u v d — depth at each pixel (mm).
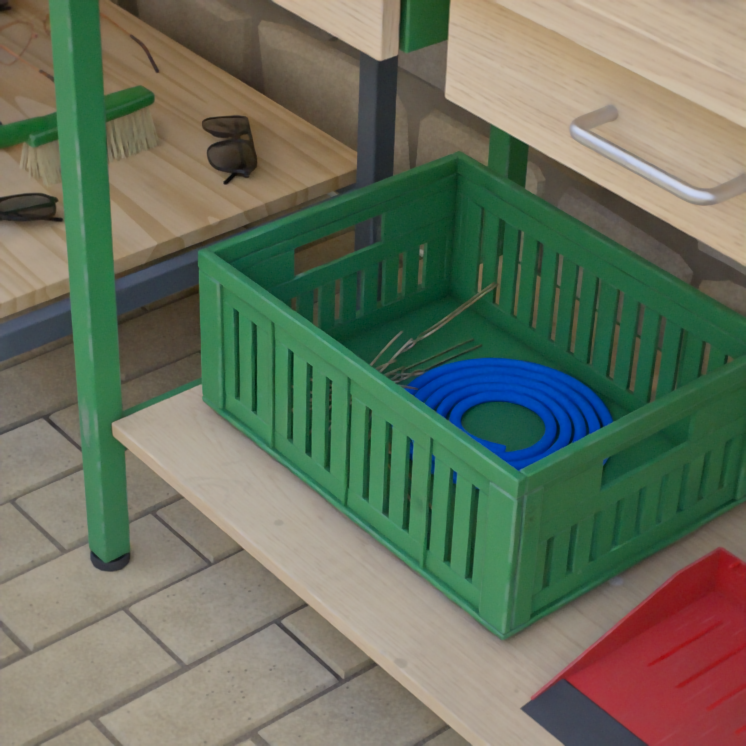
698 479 1577
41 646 1739
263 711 1676
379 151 2043
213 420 1726
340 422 1568
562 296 1743
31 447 1971
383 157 2052
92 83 1526
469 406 1719
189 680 1704
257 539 1594
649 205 1047
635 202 1055
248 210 2002
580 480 1459
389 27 1181
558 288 1924
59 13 1488
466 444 1430
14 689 1687
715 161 996
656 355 1678
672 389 1673
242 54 2525
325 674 1715
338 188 2075
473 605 1511
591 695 1451
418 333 1821
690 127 1001
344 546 1590
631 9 982
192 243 1972
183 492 1656
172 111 2173
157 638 1753
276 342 1601
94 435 1721
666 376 1671
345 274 1763
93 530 1800
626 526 1537
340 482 1603
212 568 1827
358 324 1809
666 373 1670
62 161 1575
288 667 1721
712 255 1978
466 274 1845
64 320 1873
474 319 1844
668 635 1509
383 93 2005
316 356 1560
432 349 1800
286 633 1764
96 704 1676
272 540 1593
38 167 2060
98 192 1584
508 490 1408
